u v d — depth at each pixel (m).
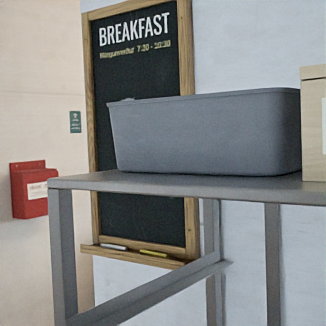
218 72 0.828
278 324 0.769
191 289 0.900
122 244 0.976
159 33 0.885
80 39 2.903
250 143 0.464
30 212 2.458
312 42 0.722
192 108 0.500
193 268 0.760
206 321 0.884
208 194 0.406
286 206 0.768
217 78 0.830
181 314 0.920
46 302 2.701
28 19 2.585
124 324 1.019
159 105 0.526
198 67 0.852
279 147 0.457
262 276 0.805
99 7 0.993
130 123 0.557
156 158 0.540
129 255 0.914
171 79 0.876
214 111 0.484
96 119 1.006
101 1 0.988
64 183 0.523
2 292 2.463
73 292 0.550
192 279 0.729
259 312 0.814
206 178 0.472
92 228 1.028
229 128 0.476
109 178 0.511
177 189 0.427
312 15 0.719
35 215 2.484
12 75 2.504
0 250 2.451
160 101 0.525
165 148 0.530
